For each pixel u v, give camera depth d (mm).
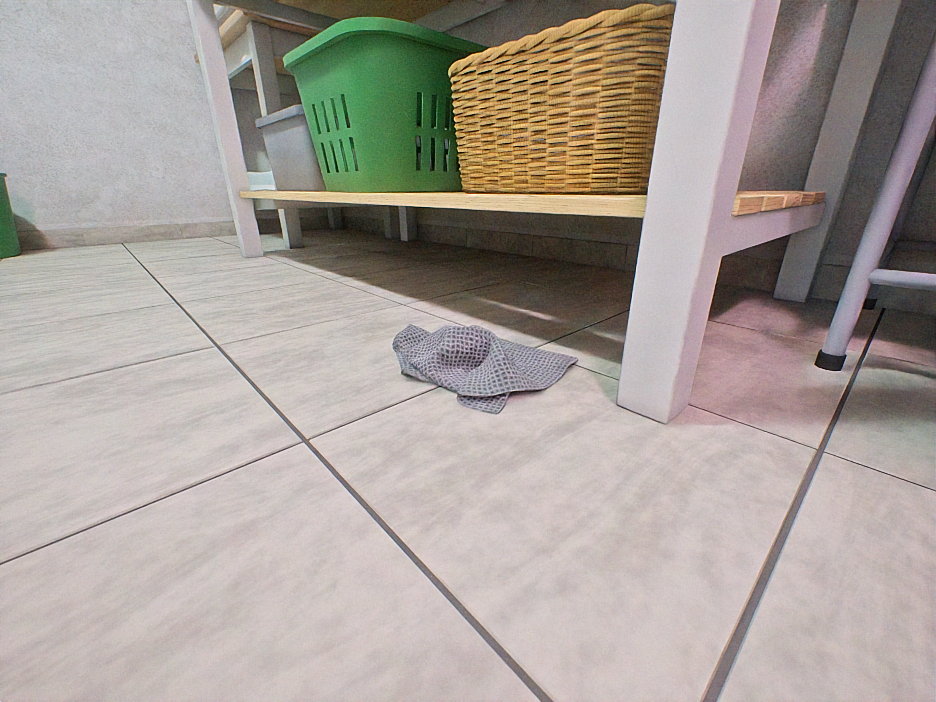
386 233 1847
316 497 304
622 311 755
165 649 204
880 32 641
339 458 348
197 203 1860
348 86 714
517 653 202
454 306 791
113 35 1543
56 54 1462
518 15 1171
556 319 711
